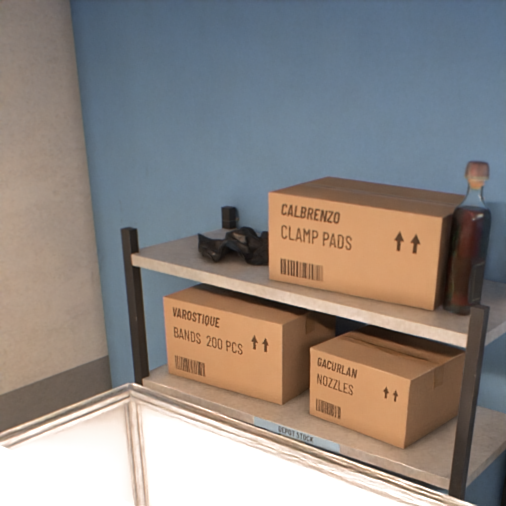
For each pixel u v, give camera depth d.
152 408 1.966
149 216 2.525
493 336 1.685
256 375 2.087
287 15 2.020
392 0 1.871
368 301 1.792
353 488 1.746
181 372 2.210
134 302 2.087
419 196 1.856
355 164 2.087
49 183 2.472
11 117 2.301
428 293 1.741
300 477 1.822
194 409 1.911
